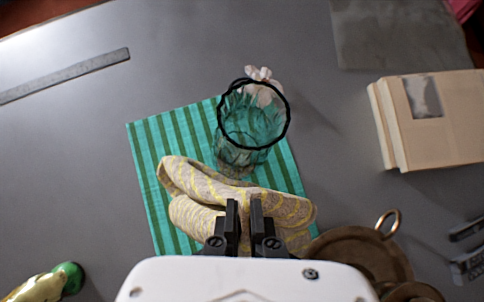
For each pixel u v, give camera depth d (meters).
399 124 0.381
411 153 0.370
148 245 0.446
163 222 0.449
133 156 0.475
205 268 0.115
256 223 0.161
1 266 0.464
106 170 0.477
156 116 0.485
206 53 0.499
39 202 0.479
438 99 0.379
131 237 0.451
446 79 0.384
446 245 0.395
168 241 0.443
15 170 0.495
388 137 0.419
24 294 0.360
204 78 0.490
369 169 0.432
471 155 0.355
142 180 0.466
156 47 0.512
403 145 0.374
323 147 0.446
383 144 0.428
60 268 0.428
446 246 0.395
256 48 0.491
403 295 0.251
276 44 0.488
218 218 0.184
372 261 0.390
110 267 0.446
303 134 0.454
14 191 0.488
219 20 0.509
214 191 0.241
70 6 1.638
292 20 0.494
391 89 0.394
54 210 0.473
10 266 0.463
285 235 0.264
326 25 0.486
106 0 0.547
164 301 0.102
